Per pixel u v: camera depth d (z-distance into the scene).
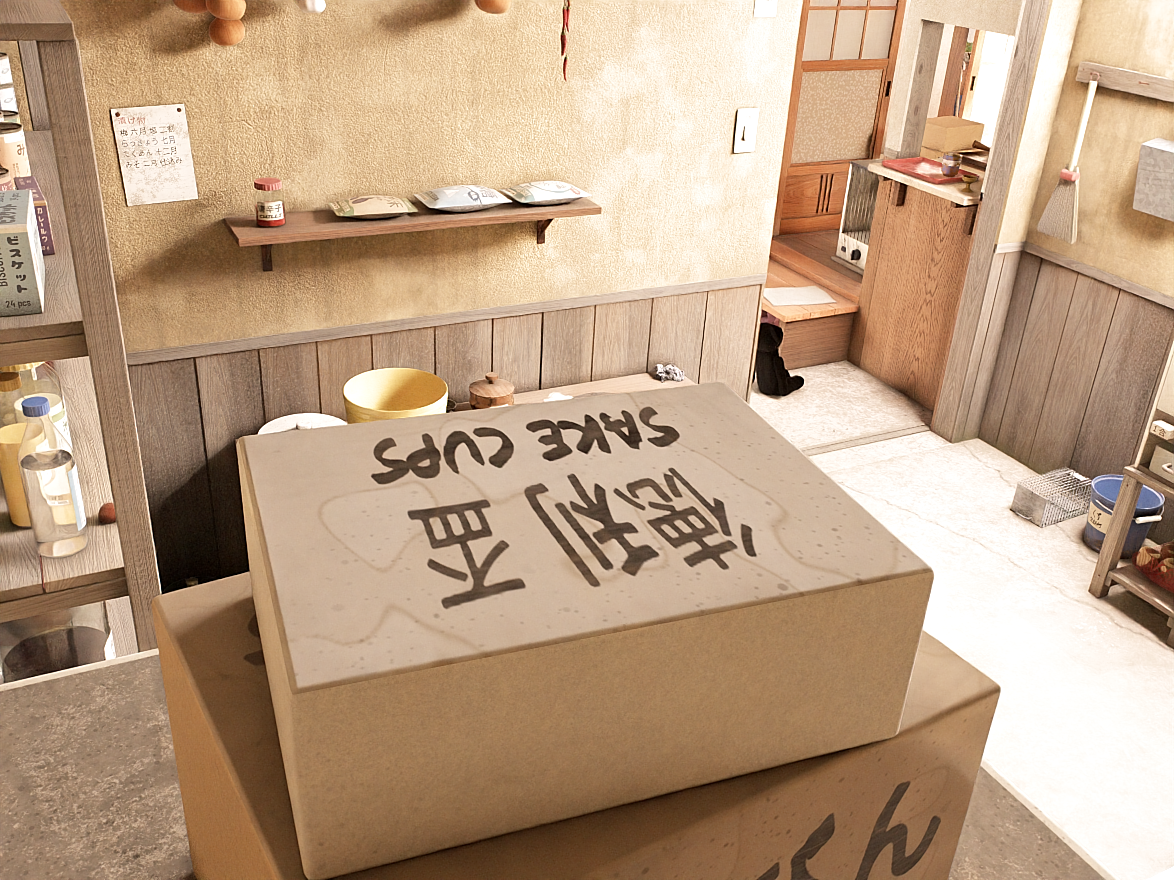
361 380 2.735
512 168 2.831
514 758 0.318
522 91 2.753
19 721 0.576
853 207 4.977
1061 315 3.731
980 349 3.954
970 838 0.539
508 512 0.365
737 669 0.335
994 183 3.723
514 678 0.305
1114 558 3.192
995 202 3.733
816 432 4.133
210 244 2.571
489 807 0.324
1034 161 3.664
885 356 4.547
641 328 3.236
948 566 3.363
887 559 0.351
